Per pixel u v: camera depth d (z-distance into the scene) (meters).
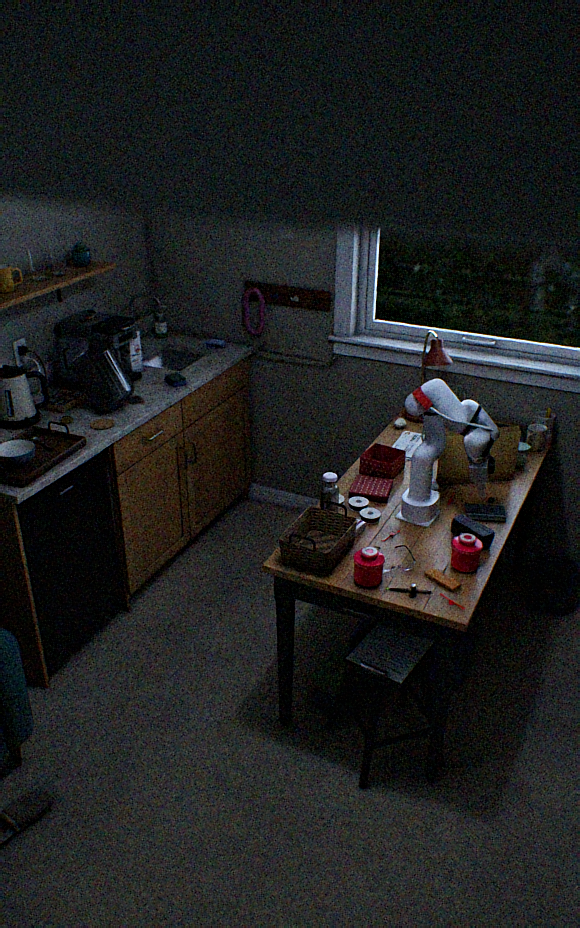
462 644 3.436
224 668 3.321
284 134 0.494
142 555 3.625
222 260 3.984
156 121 0.530
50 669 3.228
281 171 0.506
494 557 2.708
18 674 2.654
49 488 2.981
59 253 3.571
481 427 2.650
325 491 2.855
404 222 0.484
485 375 3.608
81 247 3.474
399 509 2.988
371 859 2.546
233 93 0.498
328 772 2.848
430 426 2.871
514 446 3.111
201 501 4.019
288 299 3.890
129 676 3.282
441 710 2.642
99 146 0.558
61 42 0.537
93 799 2.750
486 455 2.692
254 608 3.672
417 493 2.862
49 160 0.582
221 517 4.376
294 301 3.880
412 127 0.459
